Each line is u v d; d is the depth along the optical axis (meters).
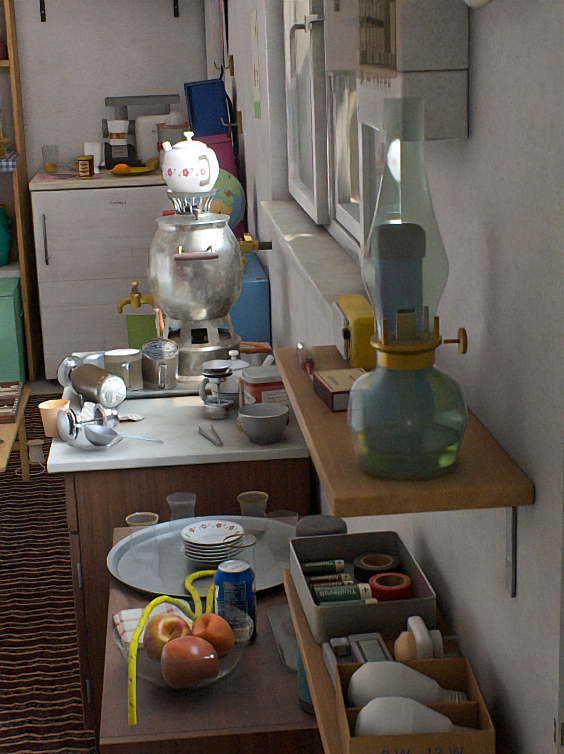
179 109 5.849
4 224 5.762
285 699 1.877
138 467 2.578
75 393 2.978
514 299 1.096
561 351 0.974
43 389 5.509
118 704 1.880
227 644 1.935
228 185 3.837
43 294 5.391
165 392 2.966
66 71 5.765
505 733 1.212
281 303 3.264
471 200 1.227
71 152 5.852
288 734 1.799
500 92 1.103
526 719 1.134
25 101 5.781
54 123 5.815
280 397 2.720
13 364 5.419
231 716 1.836
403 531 1.696
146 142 5.661
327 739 1.223
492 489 1.061
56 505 4.155
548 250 0.992
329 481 1.088
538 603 1.075
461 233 1.275
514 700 1.172
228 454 2.586
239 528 2.366
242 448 2.601
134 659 1.832
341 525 1.785
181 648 1.868
